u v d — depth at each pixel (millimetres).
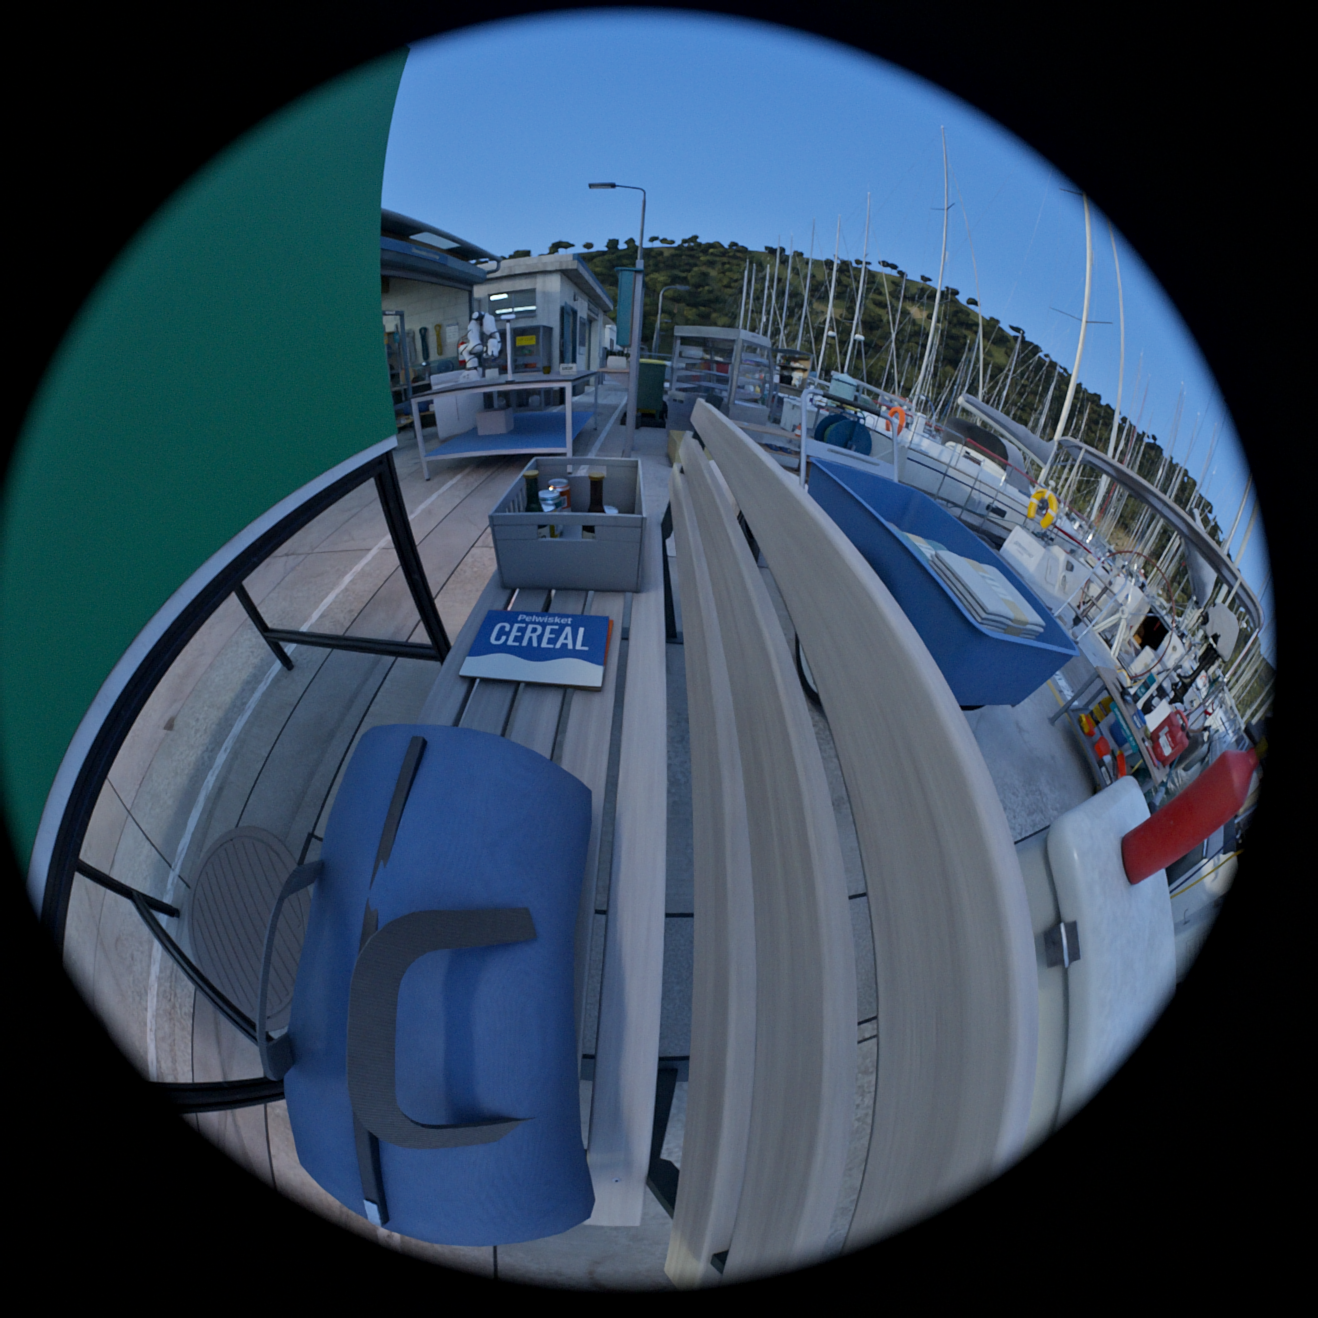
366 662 1147
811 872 160
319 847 664
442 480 2530
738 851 255
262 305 138
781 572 278
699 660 434
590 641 627
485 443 2538
